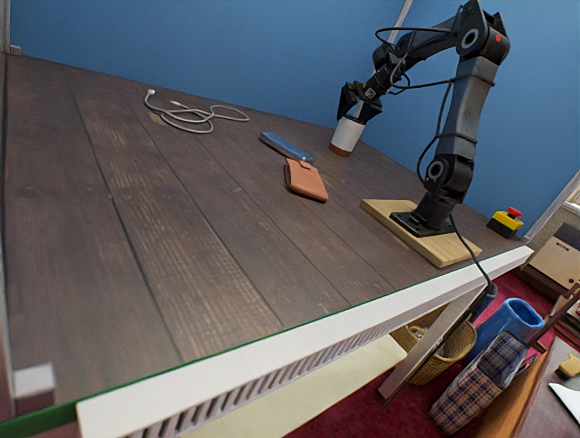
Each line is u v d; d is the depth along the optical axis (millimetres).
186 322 269
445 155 629
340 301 374
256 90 1106
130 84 828
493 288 1816
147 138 569
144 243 333
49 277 255
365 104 1028
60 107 543
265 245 416
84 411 189
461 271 594
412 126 1265
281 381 298
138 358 227
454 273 574
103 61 806
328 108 1348
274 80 1123
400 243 591
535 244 3210
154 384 219
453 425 1278
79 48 762
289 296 348
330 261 443
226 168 586
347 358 1159
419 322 1799
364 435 1179
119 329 240
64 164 401
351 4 1119
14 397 165
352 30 1186
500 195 1041
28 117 470
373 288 425
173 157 541
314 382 1019
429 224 642
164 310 271
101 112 592
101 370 210
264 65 1068
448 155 622
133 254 313
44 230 295
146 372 221
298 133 1073
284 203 550
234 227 425
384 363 1205
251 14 947
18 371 176
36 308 229
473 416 1233
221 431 792
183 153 571
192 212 418
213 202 461
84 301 249
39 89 576
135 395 208
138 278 290
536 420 885
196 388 227
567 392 1040
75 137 472
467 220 931
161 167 493
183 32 872
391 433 1227
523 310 1755
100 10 743
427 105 1216
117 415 194
